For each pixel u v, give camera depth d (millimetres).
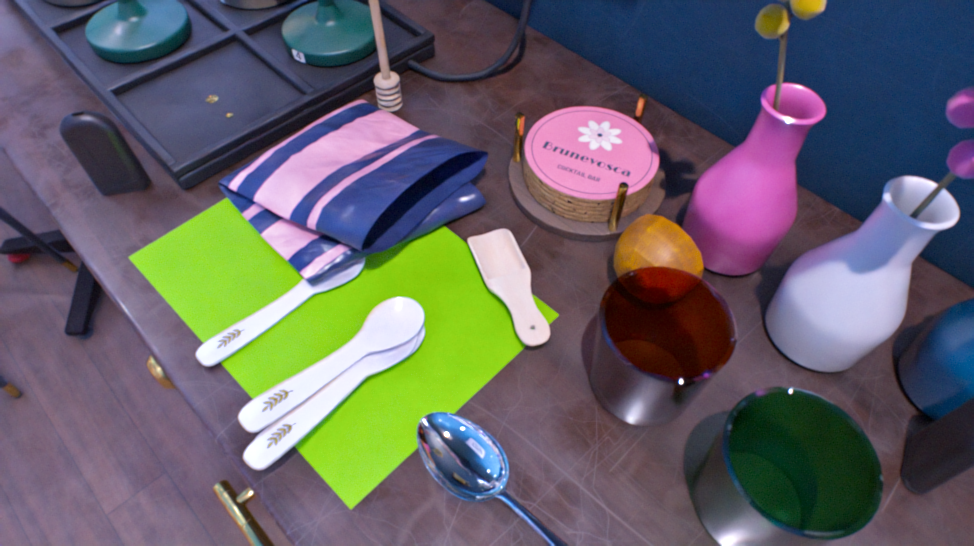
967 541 318
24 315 1437
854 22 375
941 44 348
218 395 359
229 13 560
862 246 314
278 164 435
